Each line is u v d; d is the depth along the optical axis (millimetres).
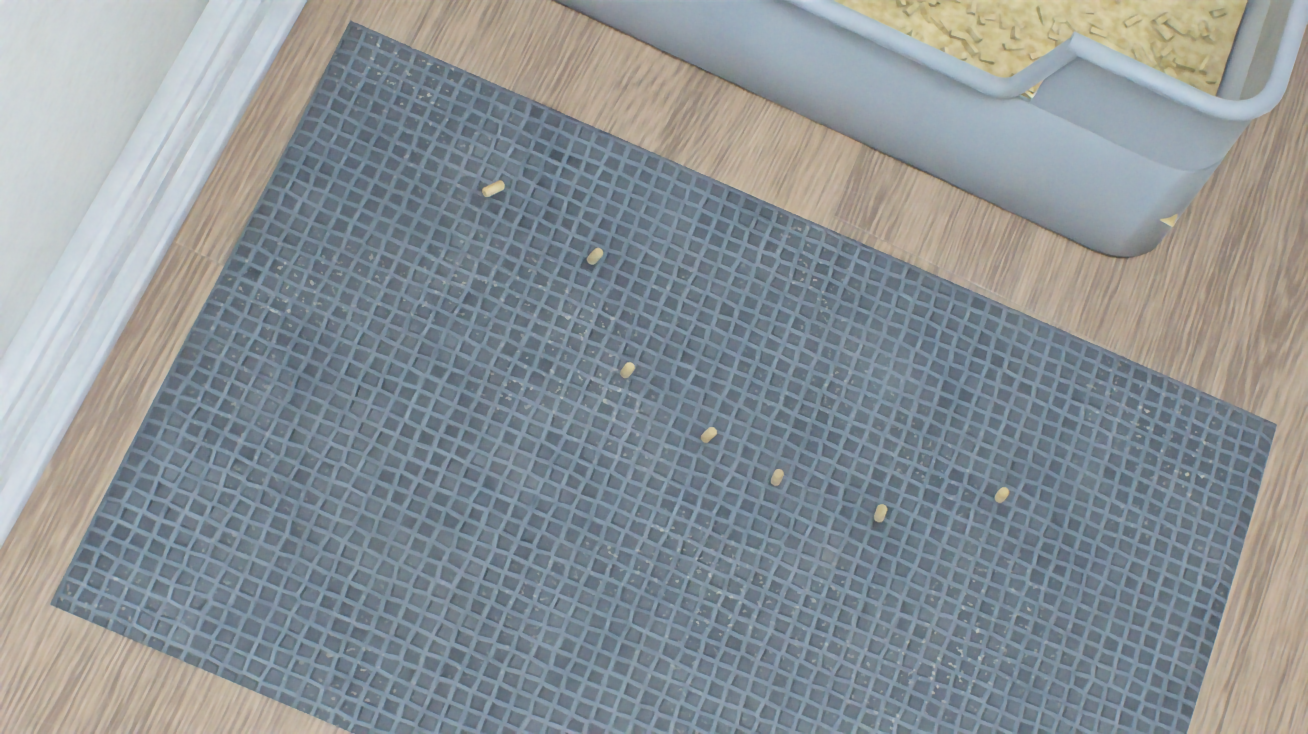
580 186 2026
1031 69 1983
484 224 1996
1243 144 2175
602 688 1871
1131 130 2000
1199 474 2041
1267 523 2042
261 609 1842
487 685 1855
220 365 1906
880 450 1991
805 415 1990
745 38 2052
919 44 2004
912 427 2004
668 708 1876
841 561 1949
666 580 1914
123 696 1803
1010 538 1986
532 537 1905
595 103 2061
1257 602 2014
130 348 1902
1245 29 2140
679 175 2046
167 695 1810
